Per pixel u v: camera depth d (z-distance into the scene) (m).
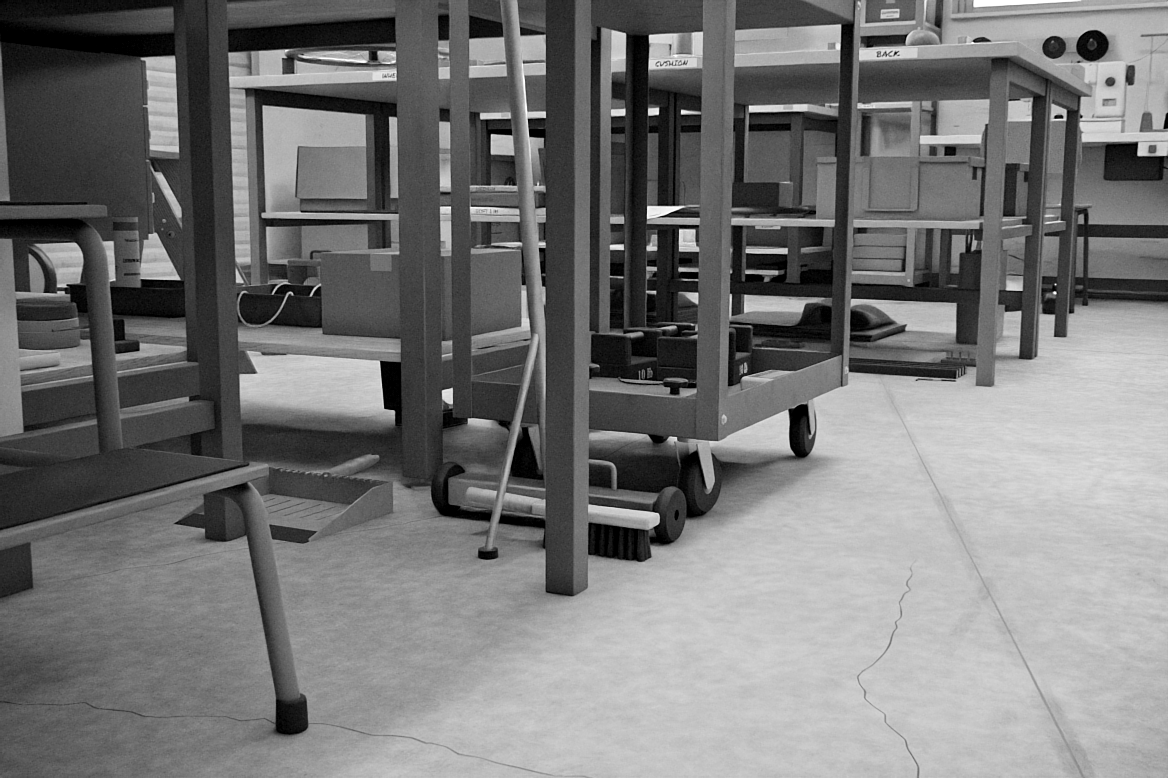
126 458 1.212
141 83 3.208
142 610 1.566
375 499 2.011
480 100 4.909
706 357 1.906
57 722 1.234
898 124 6.769
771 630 1.505
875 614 1.564
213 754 1.166
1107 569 1.758
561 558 1.628
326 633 1.488
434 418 2.199
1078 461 2.475
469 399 2.099
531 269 1.844
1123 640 1.477
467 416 2.105
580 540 1.633
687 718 1.251
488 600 1.611
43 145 2.966
